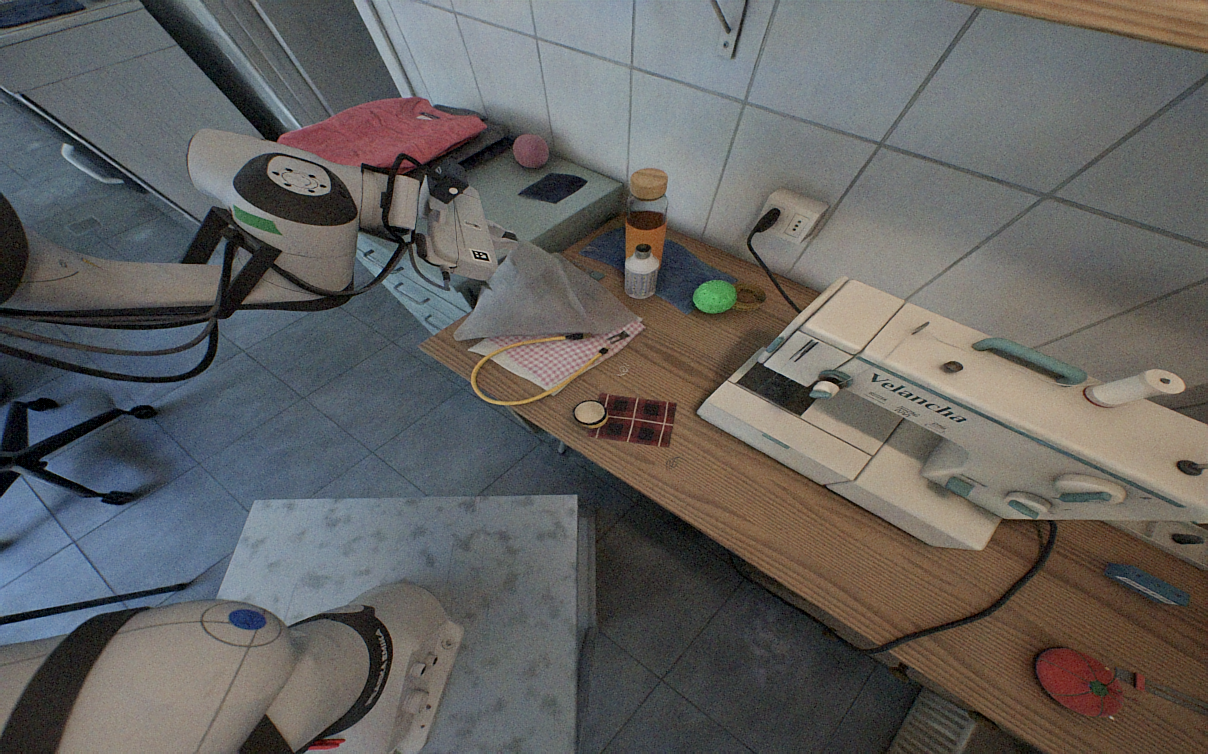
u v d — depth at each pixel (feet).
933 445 1.720
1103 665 1.504
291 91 4.860
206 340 5.285
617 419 2.104
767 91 1.752
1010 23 1.215
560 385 2.176
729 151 2.095
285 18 4.310
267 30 4.369
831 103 1.653
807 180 1.983
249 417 4.738
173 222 6.411
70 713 0.548
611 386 2.205
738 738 3.289
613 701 3.415
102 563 3.986
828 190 1.965
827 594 1.708
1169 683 1.549
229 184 1.122
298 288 1.343
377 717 1.275
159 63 4.448
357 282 5.747
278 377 4.999
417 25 2.601
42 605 3.814
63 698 0.550
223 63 4.984
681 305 2.468
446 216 1.650
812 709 3.374
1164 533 1.804
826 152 1.824
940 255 1.919
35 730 0.524
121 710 0.563
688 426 2.086
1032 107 1.336
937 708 3.165
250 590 1.704
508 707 1.505
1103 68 1.187
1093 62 1.188
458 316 3.052
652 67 1.952
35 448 4.161
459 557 1.757
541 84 2.426
